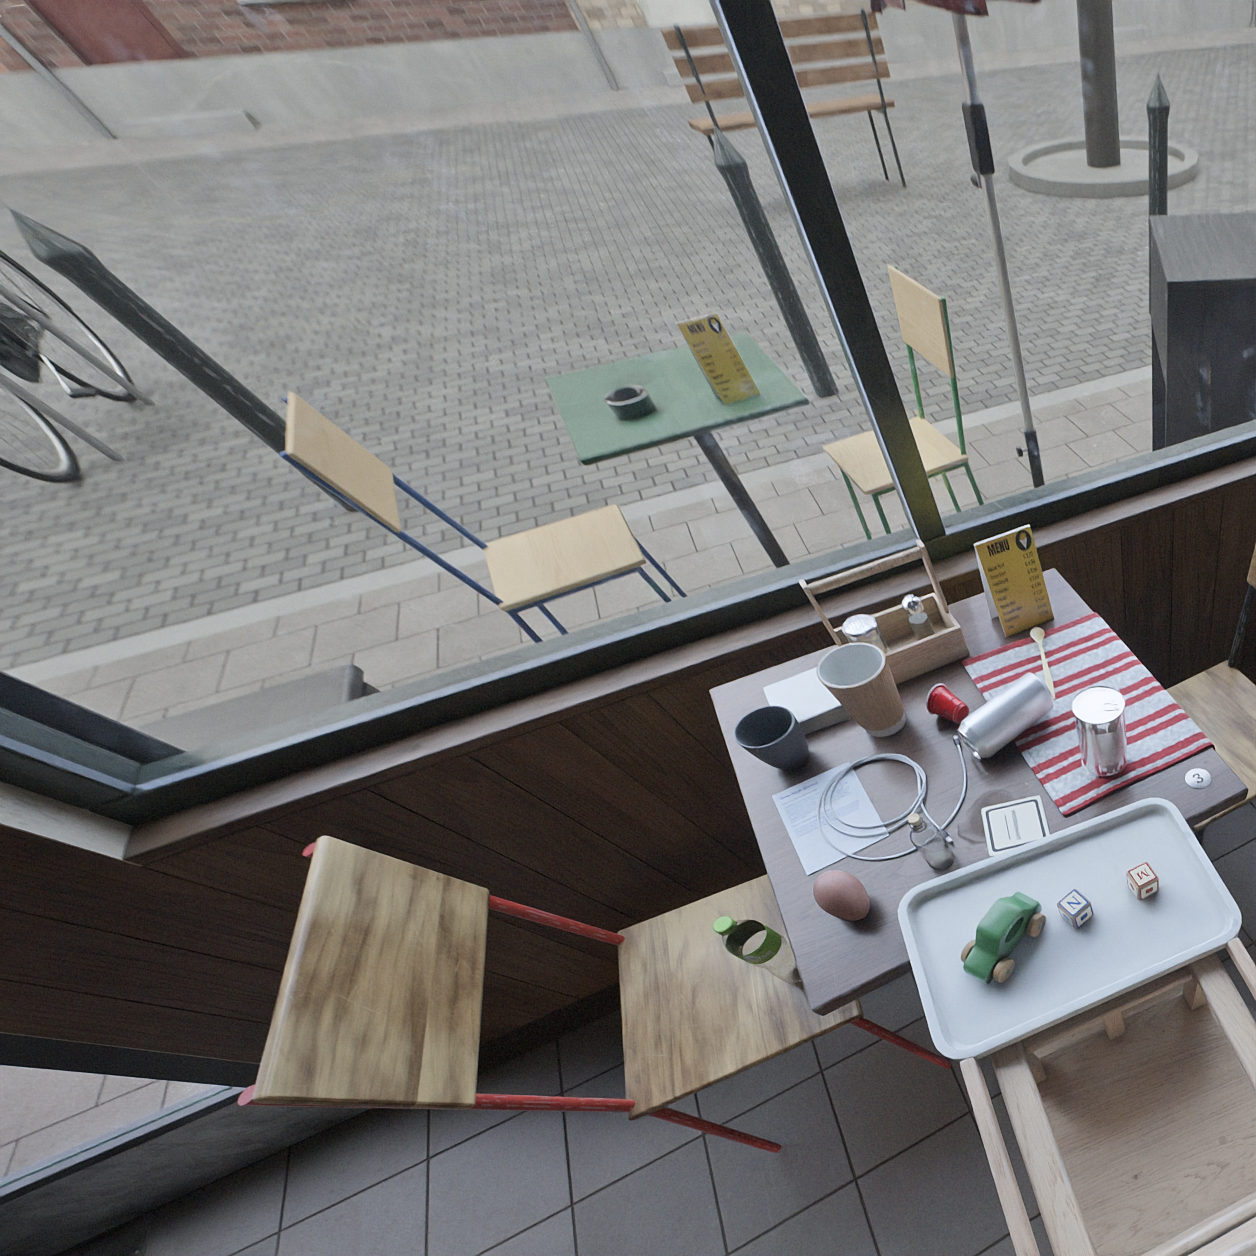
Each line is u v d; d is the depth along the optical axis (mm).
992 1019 639
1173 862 739
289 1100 553
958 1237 1192
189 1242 1198
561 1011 1342
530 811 969
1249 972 648
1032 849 735
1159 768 830
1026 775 830
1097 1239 689
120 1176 1117
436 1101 656
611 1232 1201
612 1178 1251
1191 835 741
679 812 1118
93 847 732
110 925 795
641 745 981
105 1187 1118
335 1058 595
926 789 819
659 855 1164
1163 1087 775
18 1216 1072
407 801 866
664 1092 886
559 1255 1182
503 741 872
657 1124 1305
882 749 857
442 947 740
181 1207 1230
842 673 826
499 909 847
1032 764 834
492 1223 1211
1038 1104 606
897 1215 1213
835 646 973
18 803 692
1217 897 711
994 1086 1340
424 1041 673
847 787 820
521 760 904
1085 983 659
